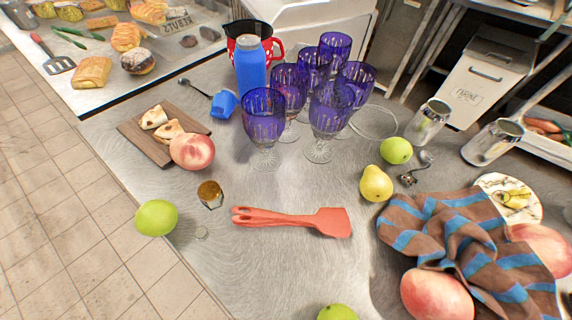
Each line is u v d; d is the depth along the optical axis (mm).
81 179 1494
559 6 1211
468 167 554
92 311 1071
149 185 491
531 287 377
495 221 444
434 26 1964
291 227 446
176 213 422
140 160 530
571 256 355
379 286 390
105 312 1070
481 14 1775
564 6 1192
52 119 1813
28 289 1114
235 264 402
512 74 1378
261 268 400
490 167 556
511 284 331
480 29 1686
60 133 1728
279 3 967
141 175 505
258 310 362
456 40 1972
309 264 407
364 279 395
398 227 416
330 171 531
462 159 568
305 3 970
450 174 539
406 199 478
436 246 396
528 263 366
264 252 416
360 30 1184
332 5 1028
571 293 390
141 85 700
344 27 1128
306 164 541
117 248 1244
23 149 1623
